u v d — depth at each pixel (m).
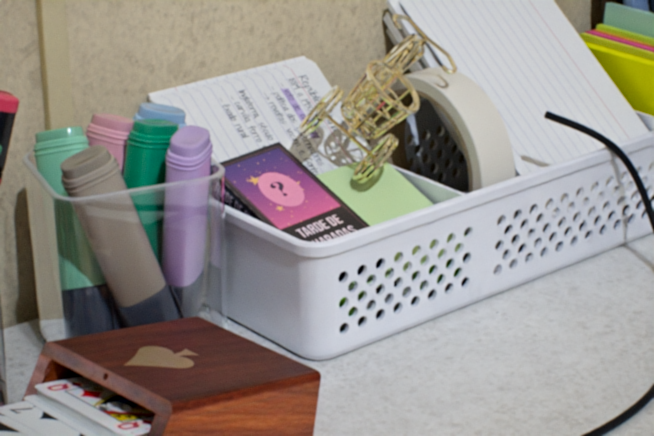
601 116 0.950
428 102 0.962
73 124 0.835
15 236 0.841
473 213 0.834
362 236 0.786
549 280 0.888
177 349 0.726
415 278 0.827
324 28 0.927
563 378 0.789
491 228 0.848
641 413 0.758
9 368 0.802
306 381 0.718
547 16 0.980
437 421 0.752
